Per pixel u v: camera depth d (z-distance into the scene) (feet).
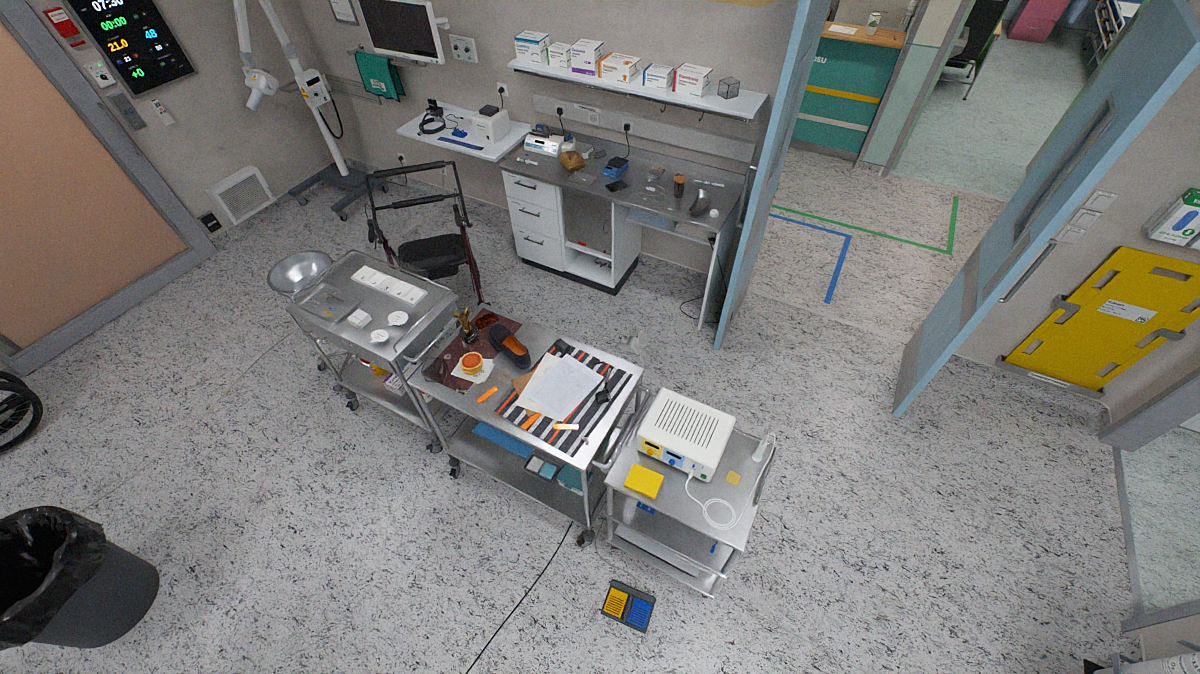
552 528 8.702
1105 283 8.334
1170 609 6.920
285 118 14.329
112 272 11.872
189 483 9.383
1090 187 5.953
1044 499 8.859
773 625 7.674
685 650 7.484
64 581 6.564
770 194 9.404
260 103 13.602
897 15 19.711
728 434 6.226
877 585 8.009
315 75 12.840
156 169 12.064
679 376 10.756
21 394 9.650
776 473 9.277
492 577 8.203
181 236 12.835
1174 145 6.794
